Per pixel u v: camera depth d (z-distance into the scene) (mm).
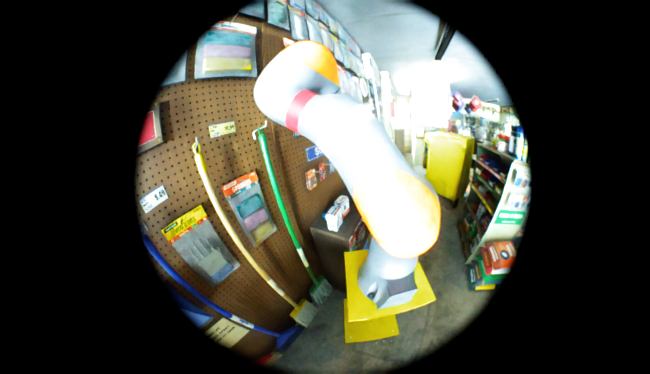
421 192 194
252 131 464
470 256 889
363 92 1525
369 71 1553
